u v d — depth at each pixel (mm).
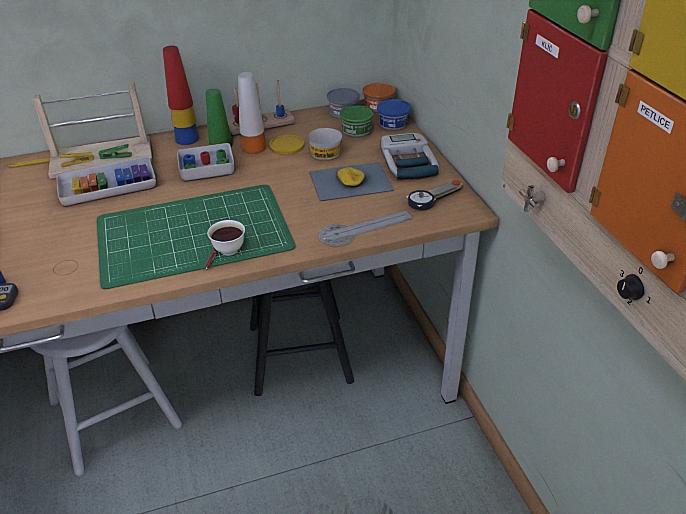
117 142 1937
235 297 1579
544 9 1114
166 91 1961
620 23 970
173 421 2039
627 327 1251
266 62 2004
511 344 1737
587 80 1045
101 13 1777
